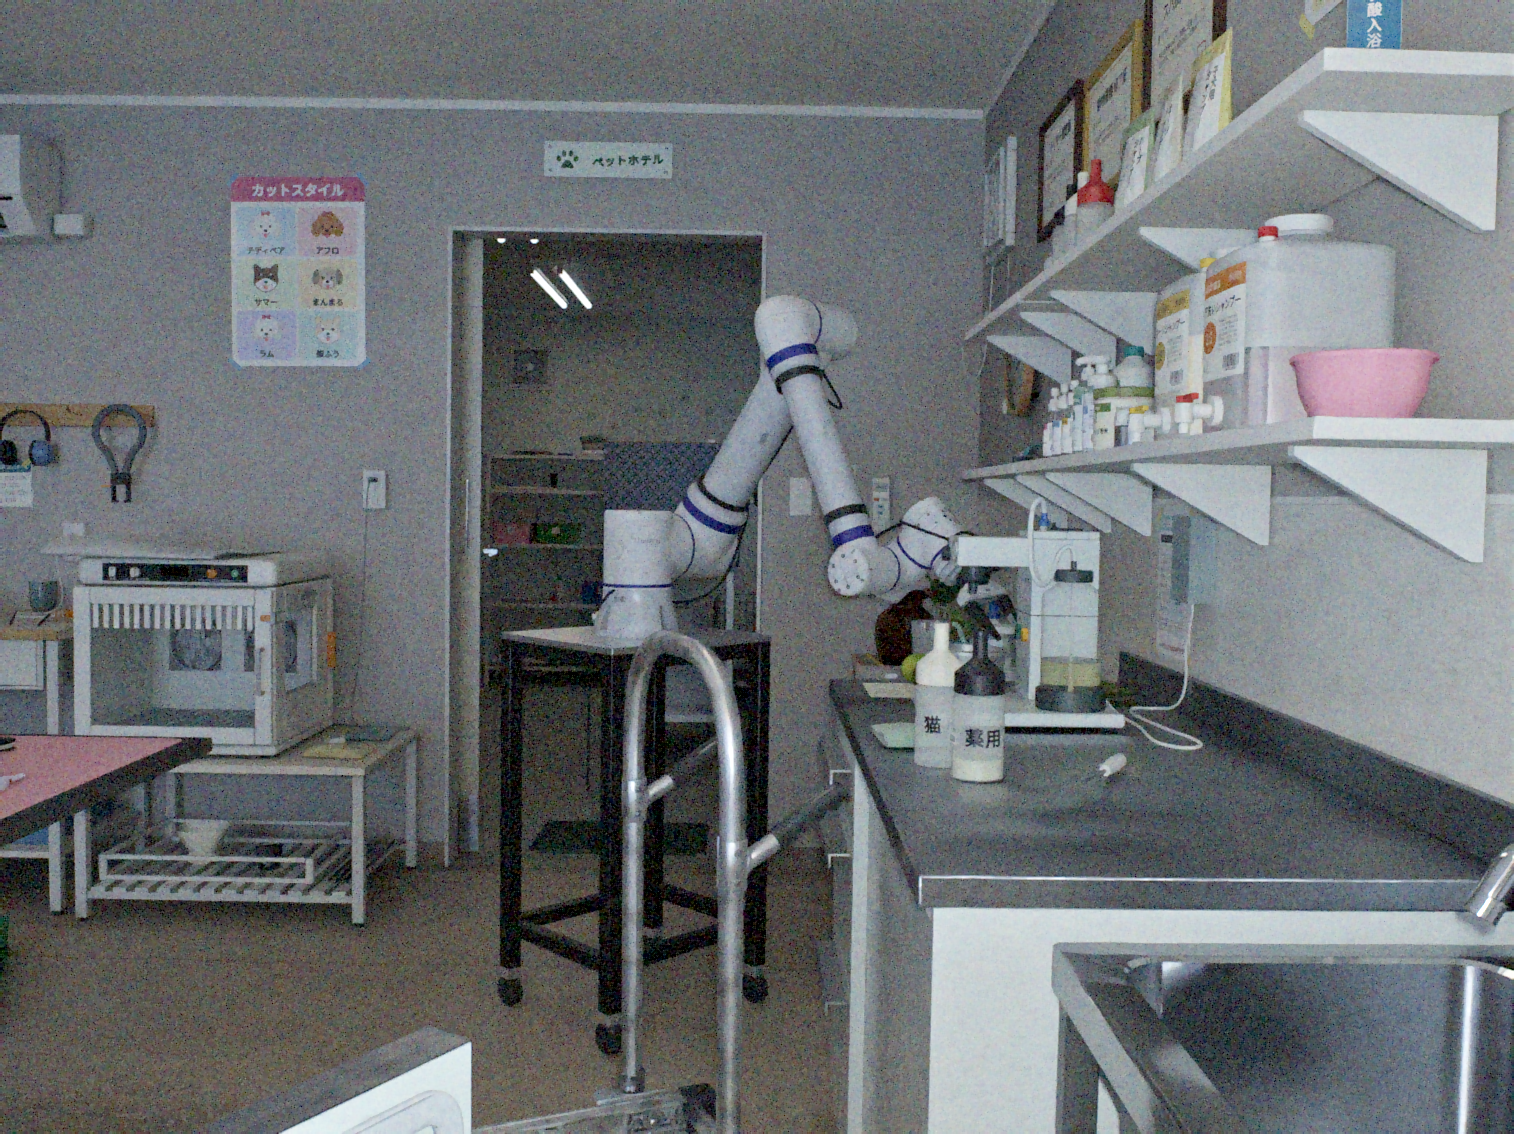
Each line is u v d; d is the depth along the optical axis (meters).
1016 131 3.604
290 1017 2.933
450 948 3.410
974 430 4.131
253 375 4.101
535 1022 2.935
